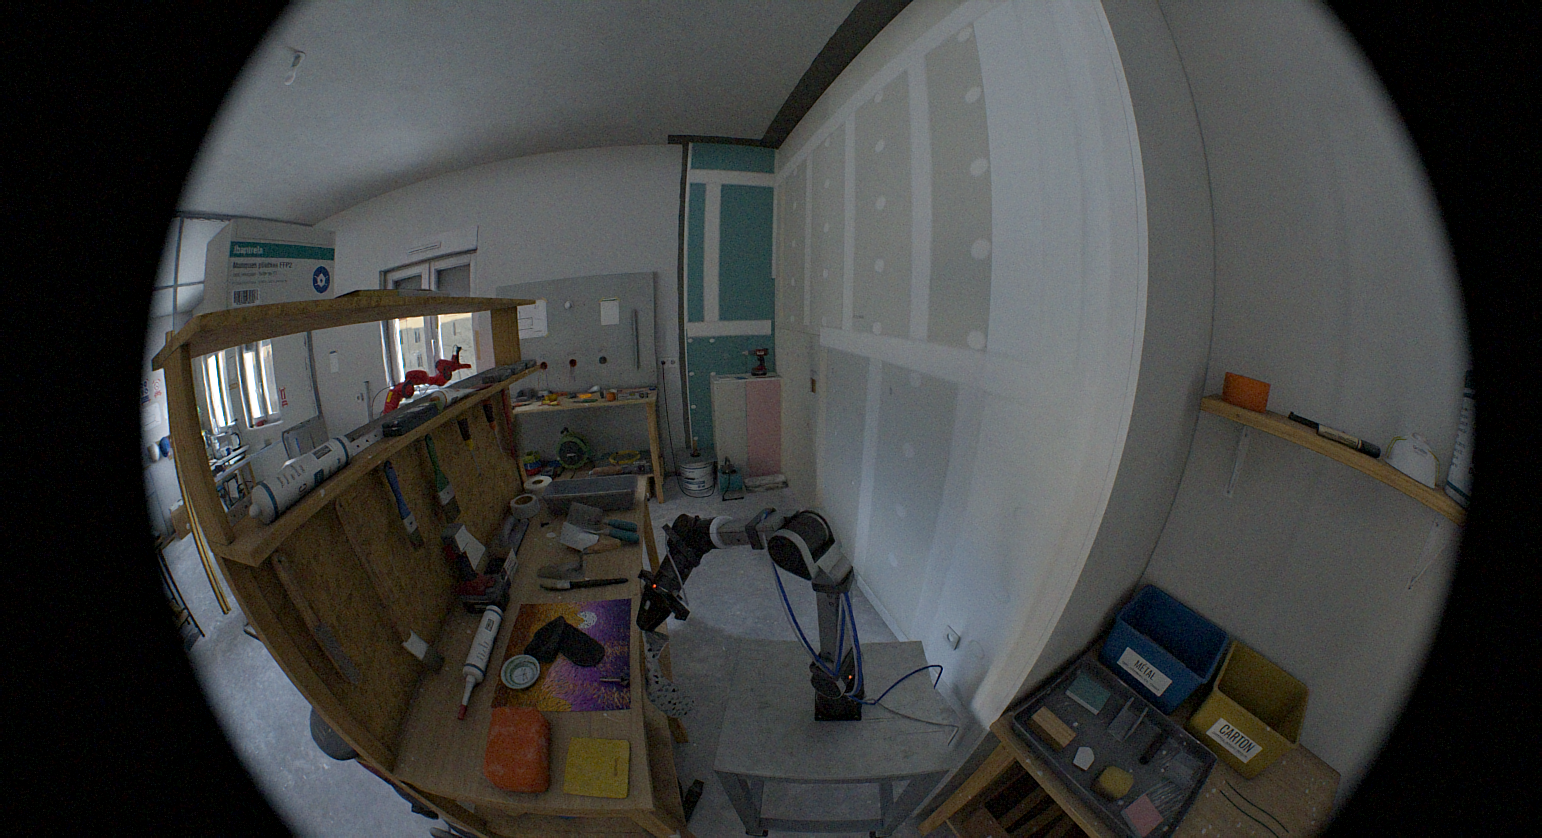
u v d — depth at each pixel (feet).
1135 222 0.907
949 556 4.053
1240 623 1.097
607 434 9.447
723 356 10.056
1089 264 2.157
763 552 7.398
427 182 5.489
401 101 2.257
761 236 9.471
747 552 7.372
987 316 3.278
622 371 9.173
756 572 6.763
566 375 8.632
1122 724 1.199
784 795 2.709
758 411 9.879
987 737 1.730
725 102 6.125
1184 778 0.611
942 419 4.089
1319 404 0.737
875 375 5.421
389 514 1.518
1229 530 1.343
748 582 6.468
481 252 6.950
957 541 3.920
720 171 8.545
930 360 4.194
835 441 7.005
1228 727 0.649
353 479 0.911
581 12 2.508
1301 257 0.700
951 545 4.019
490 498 3.246
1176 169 0.918
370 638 0.952
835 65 4.831
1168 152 0.869
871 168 4.779
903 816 1.777
